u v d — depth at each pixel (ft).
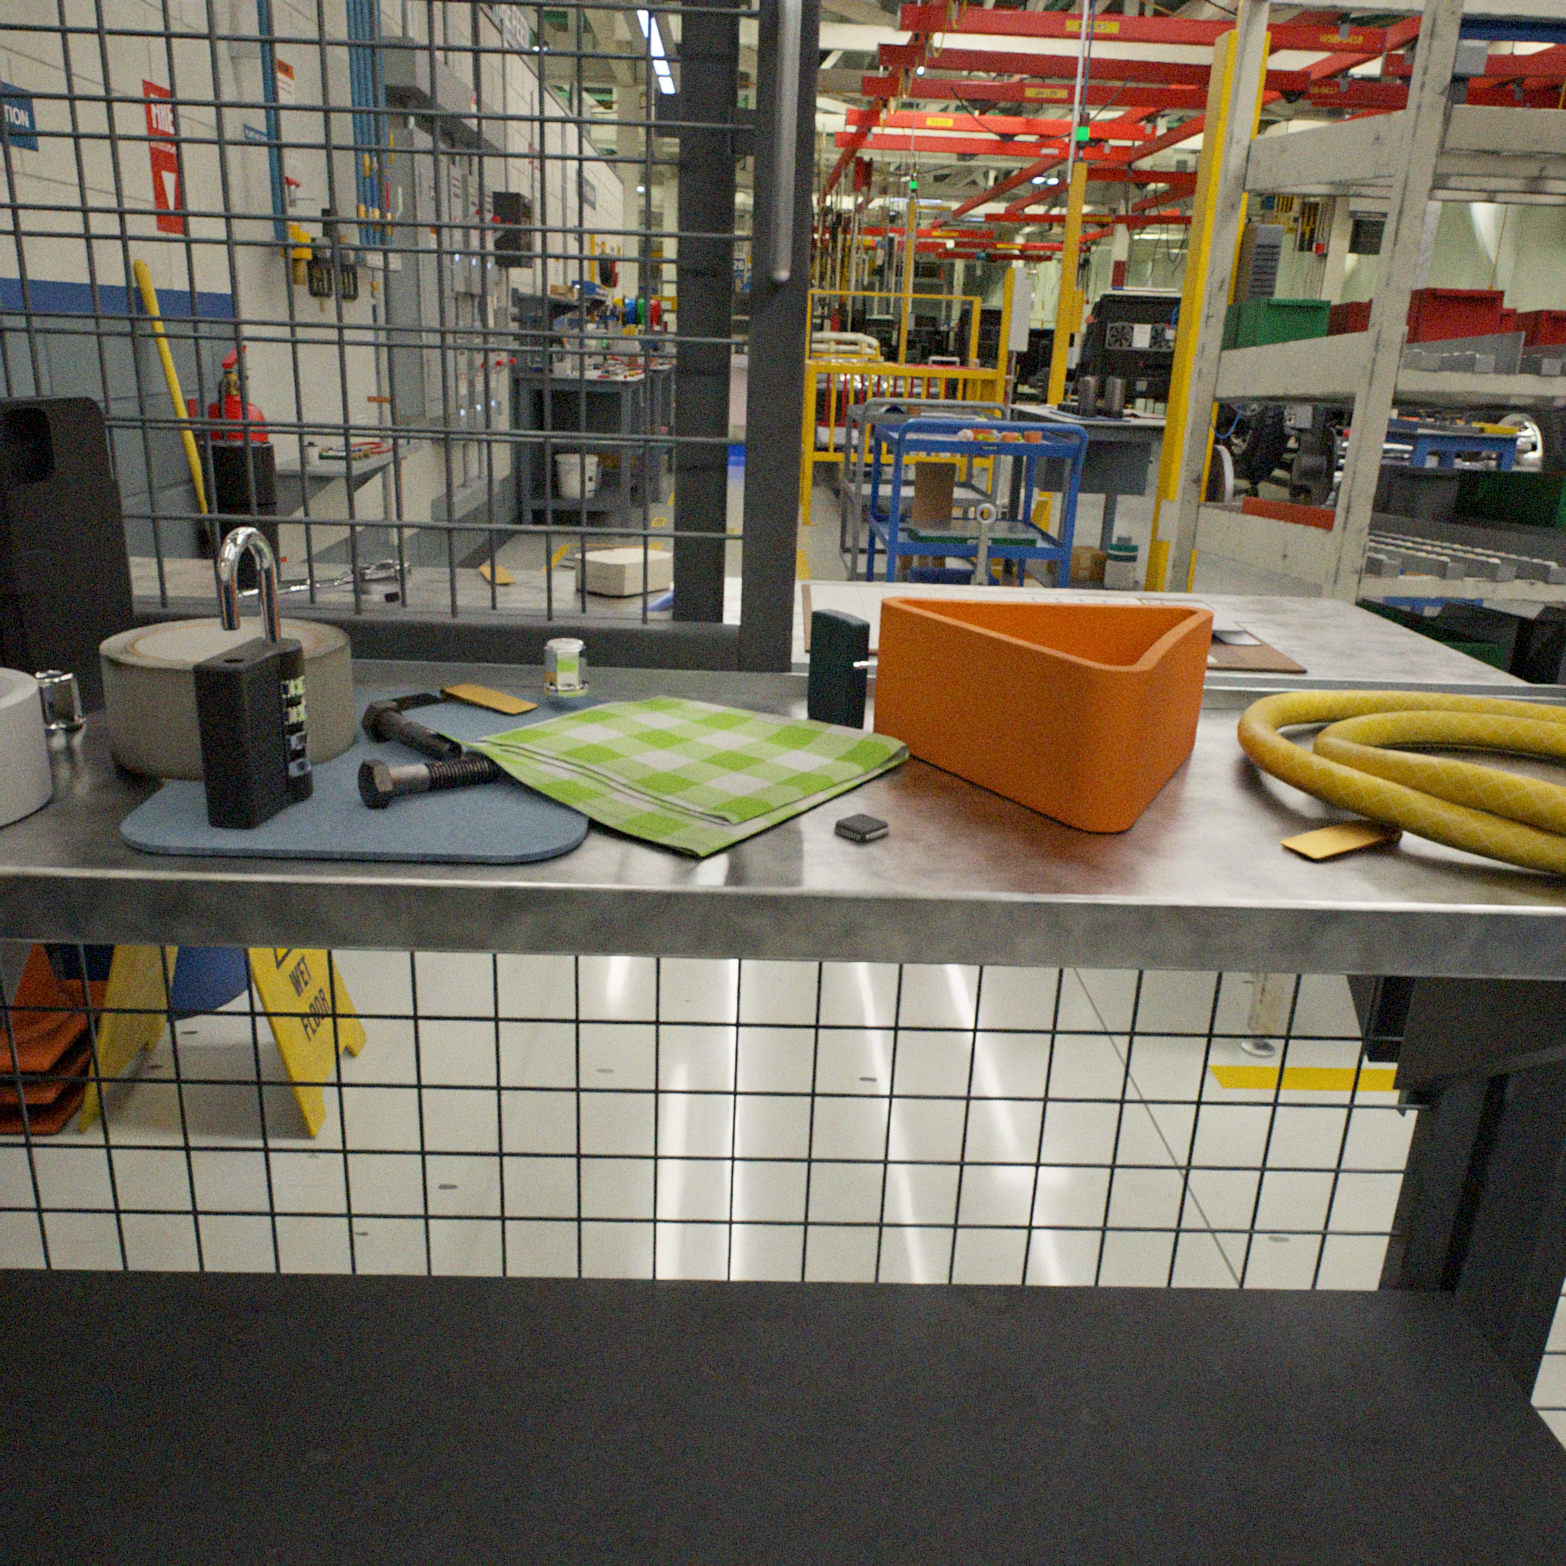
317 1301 2.814
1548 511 8.403
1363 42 34.541
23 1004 6.617
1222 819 1.877
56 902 1.564
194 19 10.079
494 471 22.773
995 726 1.924
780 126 2.019
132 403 9.256
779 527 2.345
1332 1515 2.397
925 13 34.087
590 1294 2.867
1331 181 7.330
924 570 16.378
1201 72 39.705
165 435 9.782
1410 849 1.792
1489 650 8.223
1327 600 3.582
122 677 1.803
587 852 1.667
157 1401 2.541
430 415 16.036
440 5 18.077
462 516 20.528
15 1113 6.629
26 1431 2.461
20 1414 2.498
